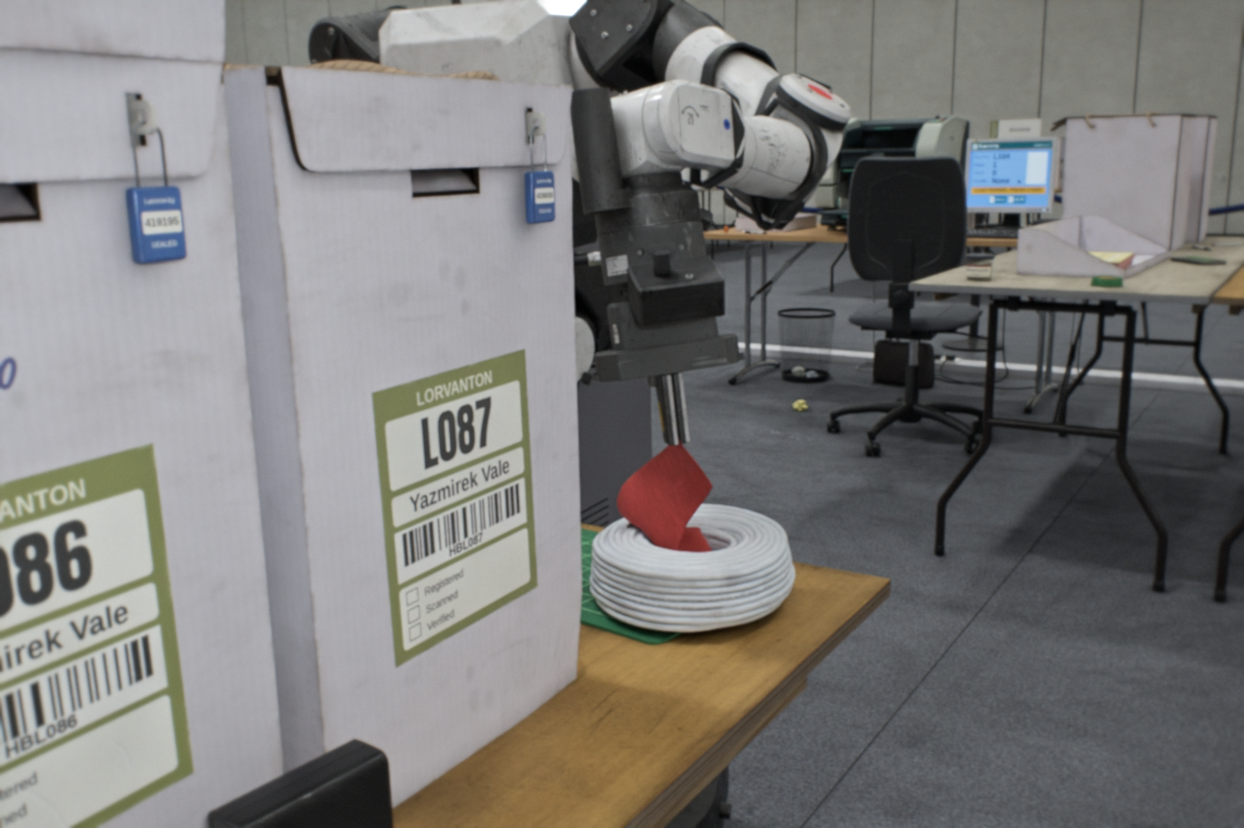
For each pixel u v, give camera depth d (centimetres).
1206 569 306.3
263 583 58.9
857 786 205.3
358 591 64.8
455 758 73.7
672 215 93.2
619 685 84.5
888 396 525.7
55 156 46.7
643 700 82.1
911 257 405.4
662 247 92.9
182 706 55.3
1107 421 470.9
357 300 62.4
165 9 49.9
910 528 343.5
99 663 51.2
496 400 73.4
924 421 476.7
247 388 56.8
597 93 90.8
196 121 52.2
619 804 69.1
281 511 61.7
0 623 47.1
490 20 133.5
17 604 47.7
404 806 69.3
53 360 48.0
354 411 63.1
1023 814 195.8
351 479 63.4
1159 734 221.4
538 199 72.6
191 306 53.5
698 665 87.6
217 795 57.7
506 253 72.8
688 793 79.2
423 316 66.9
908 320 412.2
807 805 199.7
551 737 77.2
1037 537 333.6
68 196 47.8
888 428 465.9
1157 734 221.4
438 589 70.5
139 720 53.3
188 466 54.3
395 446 66.0
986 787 204.2
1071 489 379.3
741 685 84.2
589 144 91.1
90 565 50.4
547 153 74.5
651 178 93.7
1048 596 289.9
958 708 233.1
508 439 74.9
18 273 46.3
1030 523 346.0
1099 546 325.2
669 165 94.1
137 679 53.0
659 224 93.0
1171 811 195.9
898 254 406.9
